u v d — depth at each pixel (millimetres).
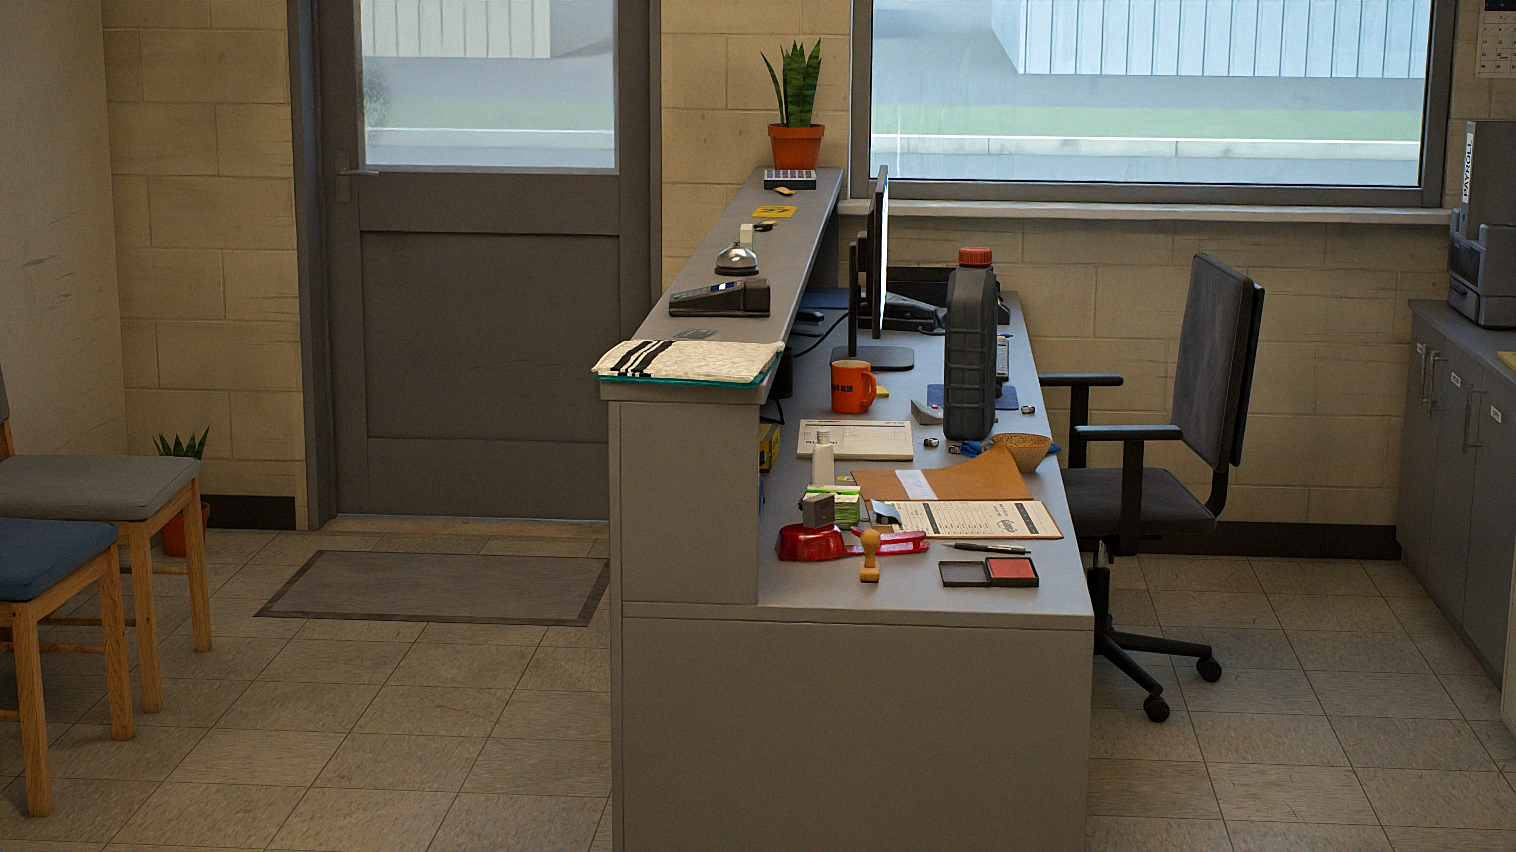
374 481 6391
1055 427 6038
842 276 5990
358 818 4258
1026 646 3164
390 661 5164
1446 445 5437
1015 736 3196
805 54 5863
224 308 6144
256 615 5491
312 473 6233
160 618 5471
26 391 5541
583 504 6357
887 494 3790
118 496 4757
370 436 6375
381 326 6299
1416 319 5799
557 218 6175
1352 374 5943
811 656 3193
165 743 4640
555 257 6214
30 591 4162
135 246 6124
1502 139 5448
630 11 6030
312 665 5132
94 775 4463
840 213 5851
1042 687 3176
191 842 4142
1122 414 6016
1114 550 4755
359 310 6279
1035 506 3717
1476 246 5440
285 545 6119
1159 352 5970
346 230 6229
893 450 4065
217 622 5443
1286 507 6039
